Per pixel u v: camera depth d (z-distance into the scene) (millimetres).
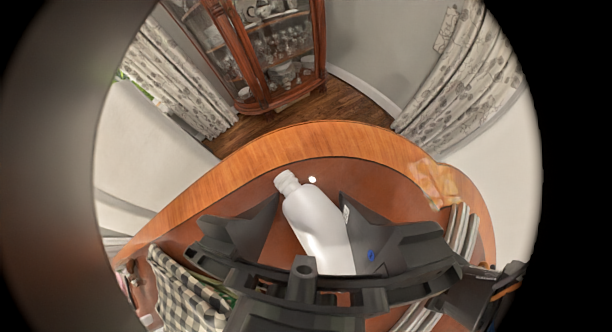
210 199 167
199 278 126
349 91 913
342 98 921
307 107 1028
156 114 219
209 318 64
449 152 107
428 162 72
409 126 483
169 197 405
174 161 310
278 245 118
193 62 656
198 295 96
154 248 159
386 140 102
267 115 1048
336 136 128
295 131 150
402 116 510
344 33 520
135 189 308
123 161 224
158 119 223
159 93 650
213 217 65
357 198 103
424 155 76
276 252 116
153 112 210
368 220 52
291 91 888
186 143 303
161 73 518
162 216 206
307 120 988
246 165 161
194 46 515
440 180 59
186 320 89
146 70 443
